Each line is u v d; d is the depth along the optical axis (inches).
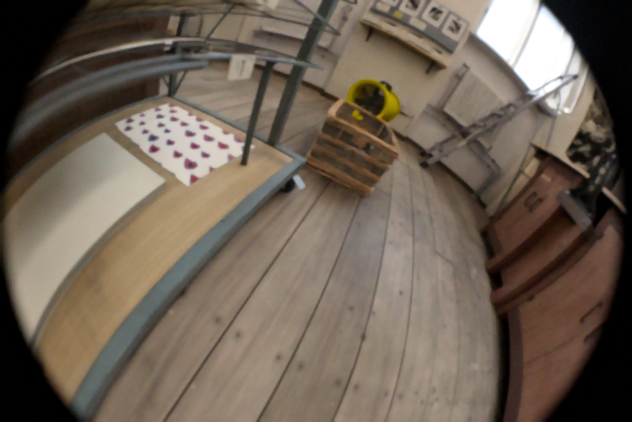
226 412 7.95
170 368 8.51
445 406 11.41
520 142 51.64
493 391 12.75
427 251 28.93
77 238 6.01
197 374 9.19
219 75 53.84
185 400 7.33
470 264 32.68
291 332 14.28
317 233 22.68
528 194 31.68
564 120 27.22
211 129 19.61
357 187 31.07
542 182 26.77
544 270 17.50
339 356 14.02
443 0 30.27
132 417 3.88
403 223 31.39
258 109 13.63
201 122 19.92
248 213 14.17
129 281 7.44
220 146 18.10
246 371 10.84
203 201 13.18
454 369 15.31
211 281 14.52
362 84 53.43
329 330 15.48
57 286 3.67
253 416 8.42
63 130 8.96
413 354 15.88
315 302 16.93
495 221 42.71
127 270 7.72
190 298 12.81
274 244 19.50
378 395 12.02
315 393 11.15
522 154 50.53
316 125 46.10
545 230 21.56
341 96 73.88
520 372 10.98
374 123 40.18
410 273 24.04
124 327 5.70
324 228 23.63
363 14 47.86
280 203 23.61
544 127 37.20
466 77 48.42
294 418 9.17
